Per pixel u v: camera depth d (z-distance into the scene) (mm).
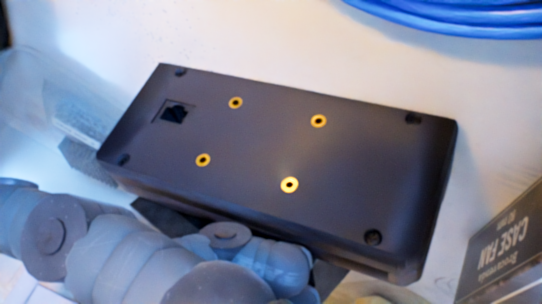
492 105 164
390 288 374
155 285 77
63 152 351
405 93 178
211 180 185
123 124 213
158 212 219
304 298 129
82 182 461
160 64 230
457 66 156
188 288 74
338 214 165
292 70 195
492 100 162
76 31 244
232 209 179
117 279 80
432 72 163
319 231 163
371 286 390
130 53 240
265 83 208
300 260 121
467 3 127
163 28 209
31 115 394
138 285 78
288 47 184
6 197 100
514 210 198
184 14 195
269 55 194
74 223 88
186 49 216
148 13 205
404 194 164
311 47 179
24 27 266
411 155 172
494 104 163
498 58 146
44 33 261
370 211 163
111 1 209
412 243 153
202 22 194
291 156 183
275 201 174
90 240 85
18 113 405
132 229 87
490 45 144
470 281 220
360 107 189
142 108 216
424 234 154
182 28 203
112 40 237
